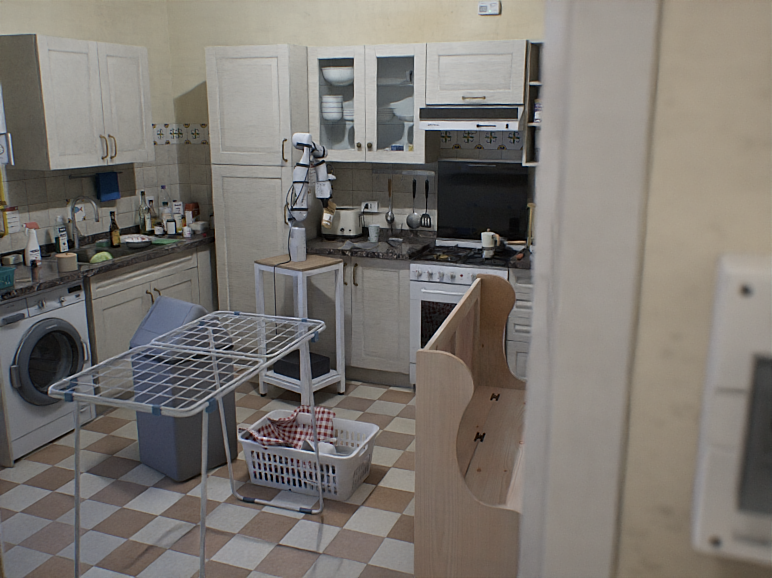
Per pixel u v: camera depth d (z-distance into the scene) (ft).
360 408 14.603
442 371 7.785
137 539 10.129
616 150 2.094
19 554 9.784
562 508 2.393
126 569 9.464
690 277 2.132
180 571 9.423
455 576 8.301
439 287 14.617
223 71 15.377
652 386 2.239
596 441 2.302
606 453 2.299
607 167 2.113
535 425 2.856
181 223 17.016
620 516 2.366
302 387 14.372
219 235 16.295
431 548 8.304
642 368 2.238
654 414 2.255
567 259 2.211
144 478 11.815
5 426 11.978
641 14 1.995
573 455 2.340
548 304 2.733
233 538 10.154
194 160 18.338
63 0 14.743
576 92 2.098
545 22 2.523
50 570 9.442
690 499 2.273
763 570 2.240
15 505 11.002
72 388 7.684
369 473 11.979
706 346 2.157
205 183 18.368
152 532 10.297
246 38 17.112
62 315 13.001
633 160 2.084
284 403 14.853
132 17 16.620
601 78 2.067
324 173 15.223
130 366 14.677
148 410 7.155
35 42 12.911
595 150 2.114
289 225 14.404
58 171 14.987
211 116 15.709
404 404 14.802
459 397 7.799
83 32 15.305
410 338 15.088
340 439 12.156
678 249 2.127
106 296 13.871
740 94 1.984
